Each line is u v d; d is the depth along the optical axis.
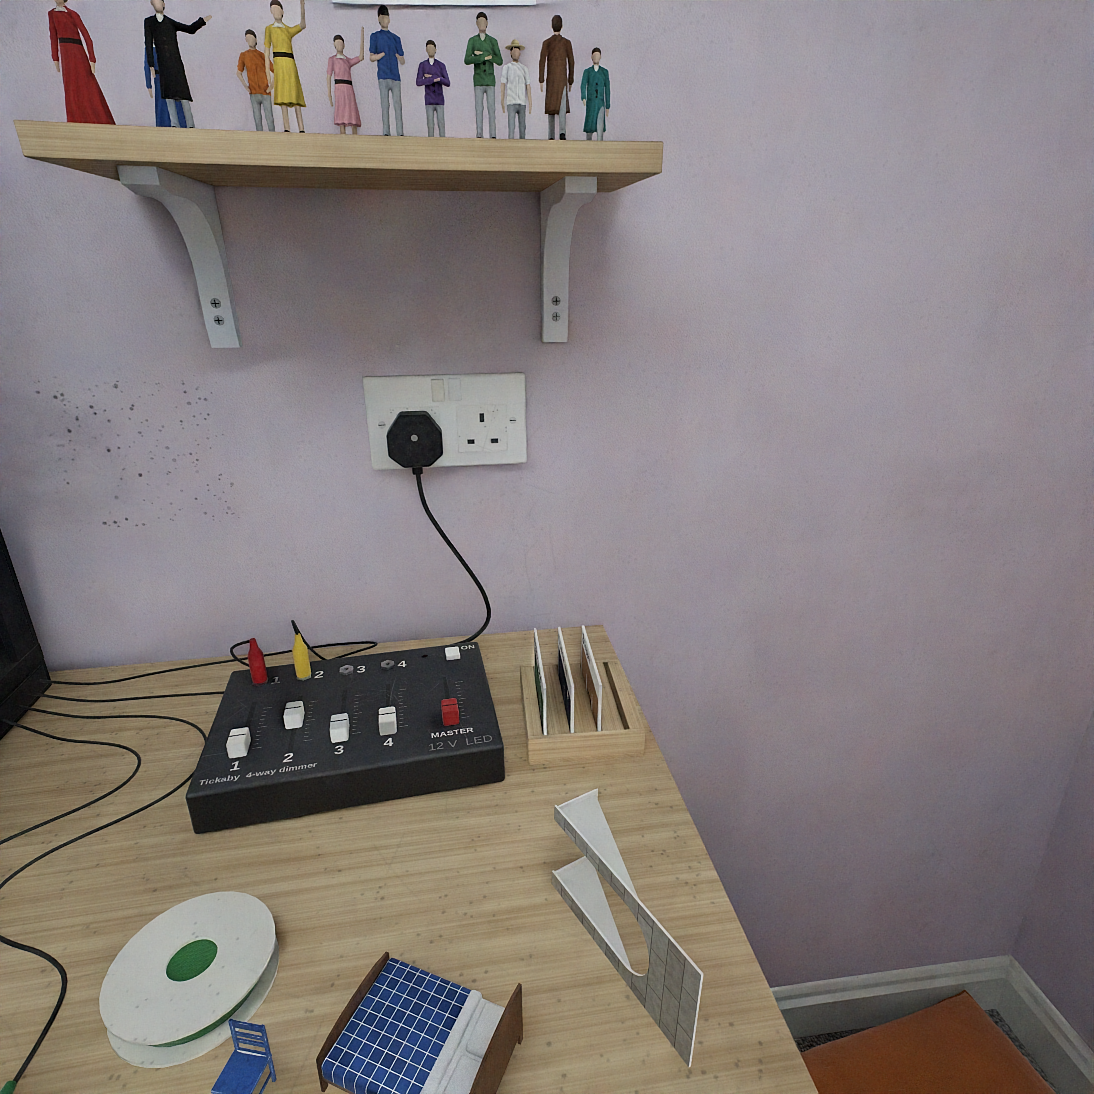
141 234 0.549
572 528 0.700
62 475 0.607
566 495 0.685
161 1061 0.336
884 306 0.663
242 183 0.521
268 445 0.623
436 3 0.520
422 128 0.550
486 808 0.483
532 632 0.709
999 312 0.683
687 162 0.589
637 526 0.710
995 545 0.788
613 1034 0.345
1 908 0.417
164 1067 0.335
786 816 0.900
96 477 0.611
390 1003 0.339
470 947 0.387
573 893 0.412
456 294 0.599
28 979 0.377
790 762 0.866
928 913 1.015
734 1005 0.358
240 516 0.643
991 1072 0.903
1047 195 0.647
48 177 0.527
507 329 0.617
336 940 0.392
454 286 0.597
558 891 0.419
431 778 0.487
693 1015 0.321
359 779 0.473
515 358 0.627
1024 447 0.745
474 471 0.661
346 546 0.670
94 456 0.605
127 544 0.637
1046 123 0.623
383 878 0.430
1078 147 0.636
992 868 0.999
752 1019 0.352
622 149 0.447
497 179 0.485
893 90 0.593
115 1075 0.333
